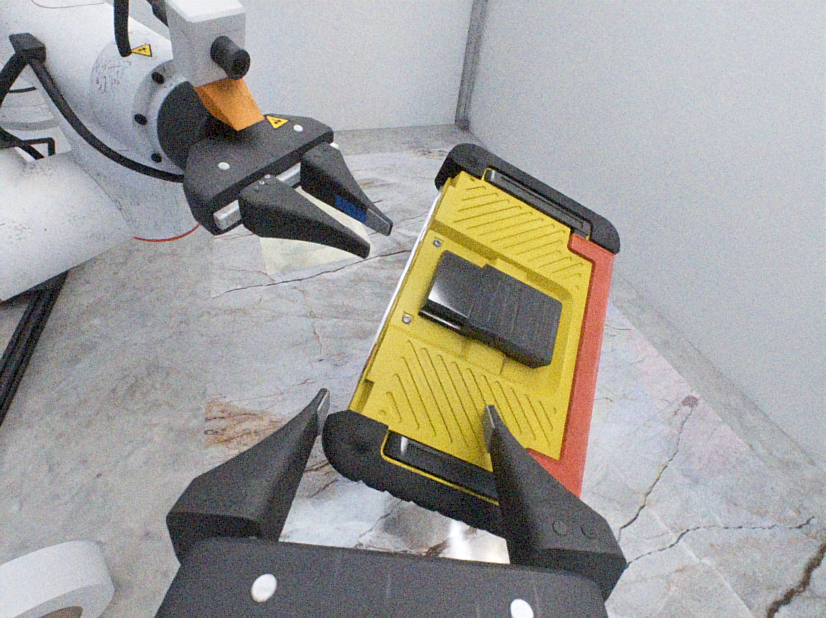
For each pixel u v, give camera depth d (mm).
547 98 791
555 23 728
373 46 938
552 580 92
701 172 527
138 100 205
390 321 187
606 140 669
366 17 887
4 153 248
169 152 221
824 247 418
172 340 521
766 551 392
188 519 103
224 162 202
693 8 495
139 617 320
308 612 81
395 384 172
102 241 290
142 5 746
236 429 438
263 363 504
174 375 483
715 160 506
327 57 922
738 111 470
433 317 190
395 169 927
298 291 605
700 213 539
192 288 593
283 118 240
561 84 746
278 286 609
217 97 197
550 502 116
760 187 464
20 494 377
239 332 538
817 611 359
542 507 114
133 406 450
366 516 385
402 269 663
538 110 826
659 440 471
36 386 458
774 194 452
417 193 853
